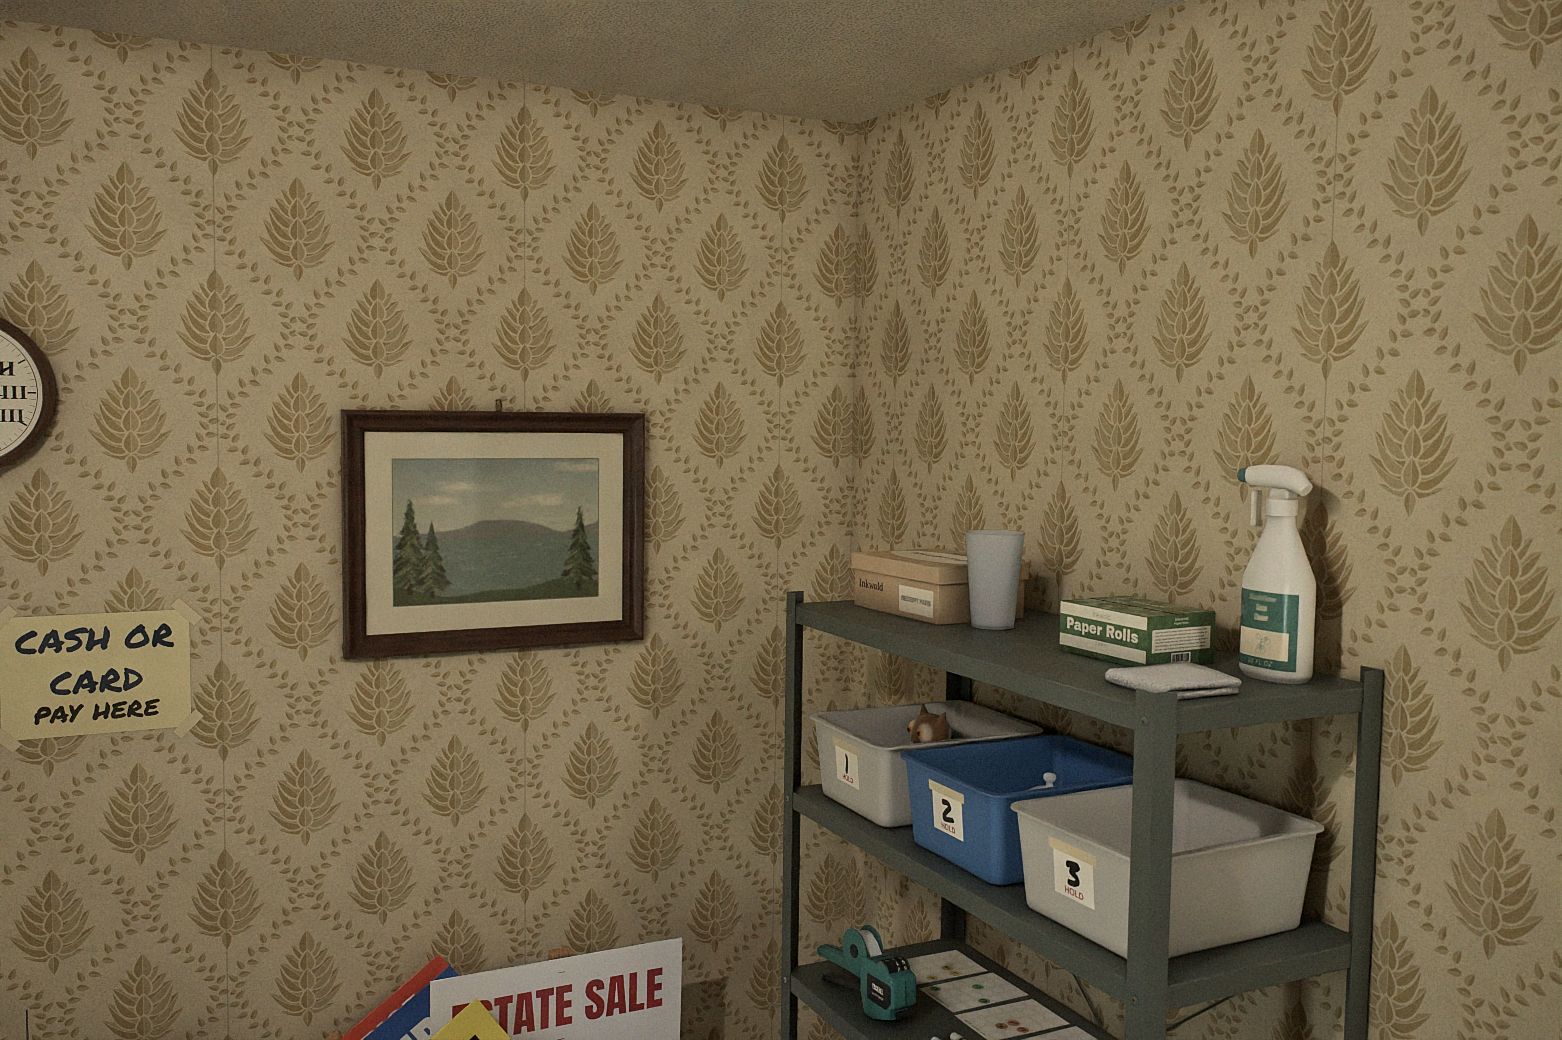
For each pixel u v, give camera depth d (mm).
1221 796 1846
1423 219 1595
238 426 2301
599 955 2425
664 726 2691
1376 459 1661
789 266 2740
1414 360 1610
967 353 2446
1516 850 1506
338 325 2362
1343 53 1693
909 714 2372
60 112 2151
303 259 2328
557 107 2506
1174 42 1959
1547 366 1461
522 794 2571
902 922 2691
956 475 2486
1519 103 1484
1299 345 1765
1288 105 1773
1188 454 1951
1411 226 1610
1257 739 1844
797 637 2320
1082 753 2116
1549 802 1470
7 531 2160
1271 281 1805
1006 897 1812
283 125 2299
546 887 2605
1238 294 1858
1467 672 1555
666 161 2608
